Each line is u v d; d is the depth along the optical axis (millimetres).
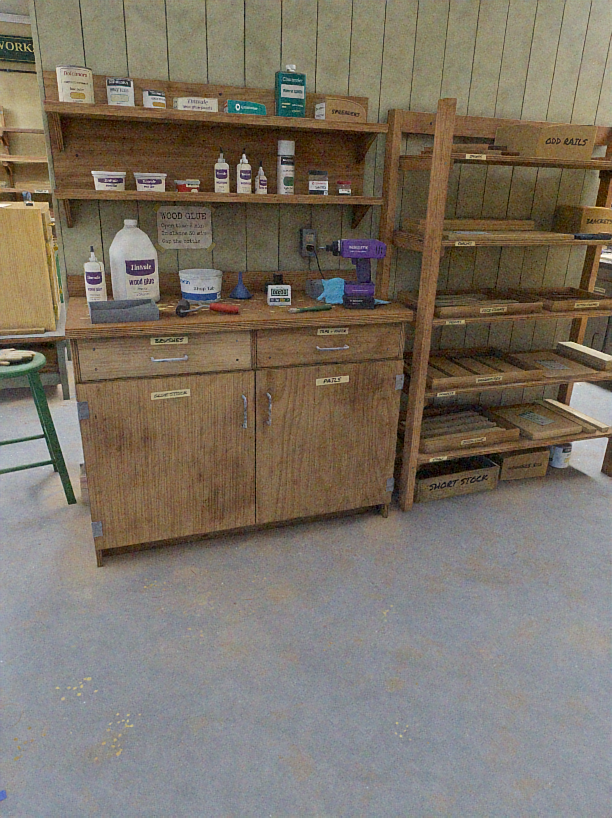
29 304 3493
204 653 1760
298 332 2061
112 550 2186
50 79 1962
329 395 2171
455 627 1897
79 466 2848
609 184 2763
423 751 1480
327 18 2191
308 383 2124
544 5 2449
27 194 3805
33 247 3393
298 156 2320
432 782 1404
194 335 1940
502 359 2802
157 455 2027
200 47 2086
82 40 1965
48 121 2023
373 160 2440
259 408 2094
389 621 1913
